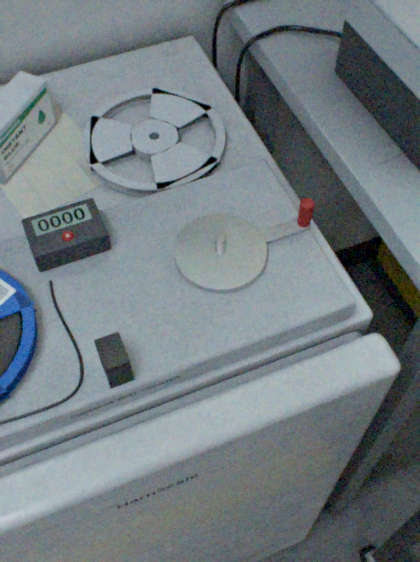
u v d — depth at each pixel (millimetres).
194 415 634
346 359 665
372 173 729
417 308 1583
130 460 611
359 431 795
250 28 869
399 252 691
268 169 760
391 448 1484
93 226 679
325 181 1392
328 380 653
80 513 627
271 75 849
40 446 625
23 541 627
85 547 730
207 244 692
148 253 697
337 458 864
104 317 655
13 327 626
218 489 754
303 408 643
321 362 663
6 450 613
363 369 659
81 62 923
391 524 1394
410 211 699
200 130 838
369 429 1020
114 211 728
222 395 646
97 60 914
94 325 650
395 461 1468
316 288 671
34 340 630
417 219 693
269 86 991
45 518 599
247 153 815
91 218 684
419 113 690
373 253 1741
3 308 635
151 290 672
